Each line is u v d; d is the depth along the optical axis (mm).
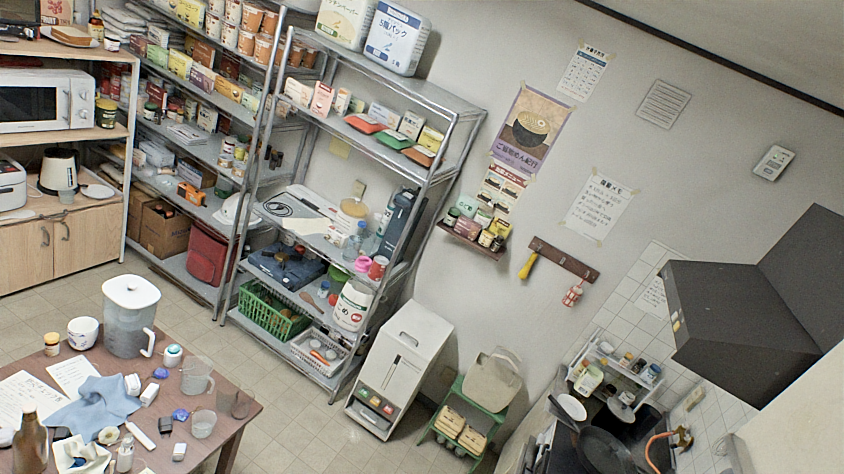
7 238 2149
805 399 955
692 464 1819
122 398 1420
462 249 2405
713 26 1277
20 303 2337
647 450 1975
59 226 2343
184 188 2553
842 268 1110
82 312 2434
